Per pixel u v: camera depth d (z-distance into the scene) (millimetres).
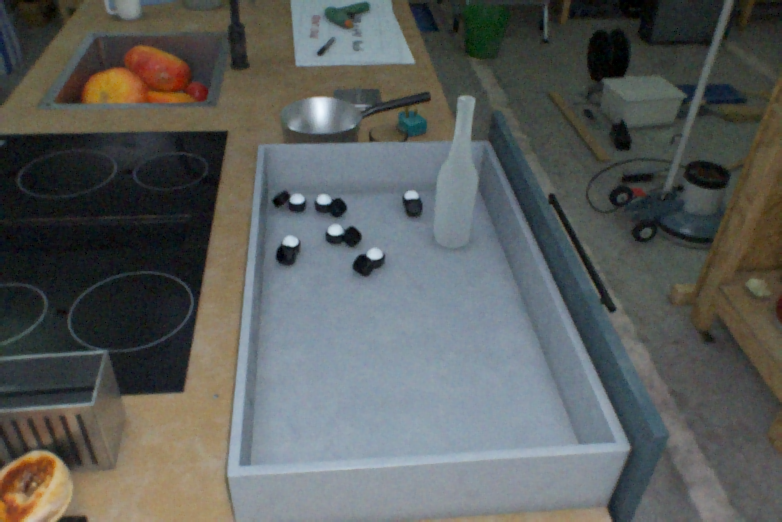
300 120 1591
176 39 2105
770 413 2152
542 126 3673
